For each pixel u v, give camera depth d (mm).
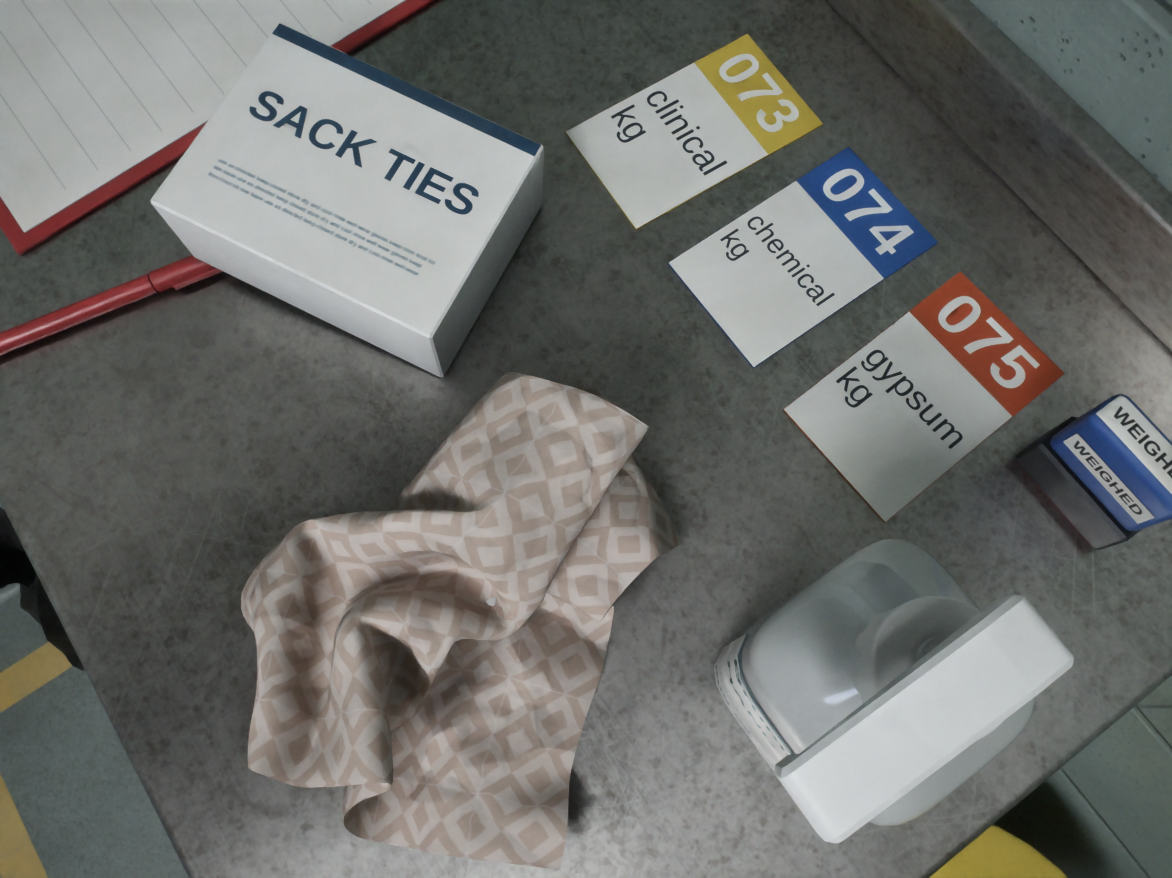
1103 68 365
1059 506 371
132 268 419
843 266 412
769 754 318
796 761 187
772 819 342
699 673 359
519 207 387
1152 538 373
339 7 460
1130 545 372
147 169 432
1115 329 402
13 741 1213
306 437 392
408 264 359
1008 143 408
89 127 439
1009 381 394
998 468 383
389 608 314
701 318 407
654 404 394
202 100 443
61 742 1211
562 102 444
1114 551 371
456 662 358
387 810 338
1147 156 371
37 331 401
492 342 405
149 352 406
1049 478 366
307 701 319
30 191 429
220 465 389
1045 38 381
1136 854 775
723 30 456
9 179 431
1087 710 352
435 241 363
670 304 409
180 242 423
